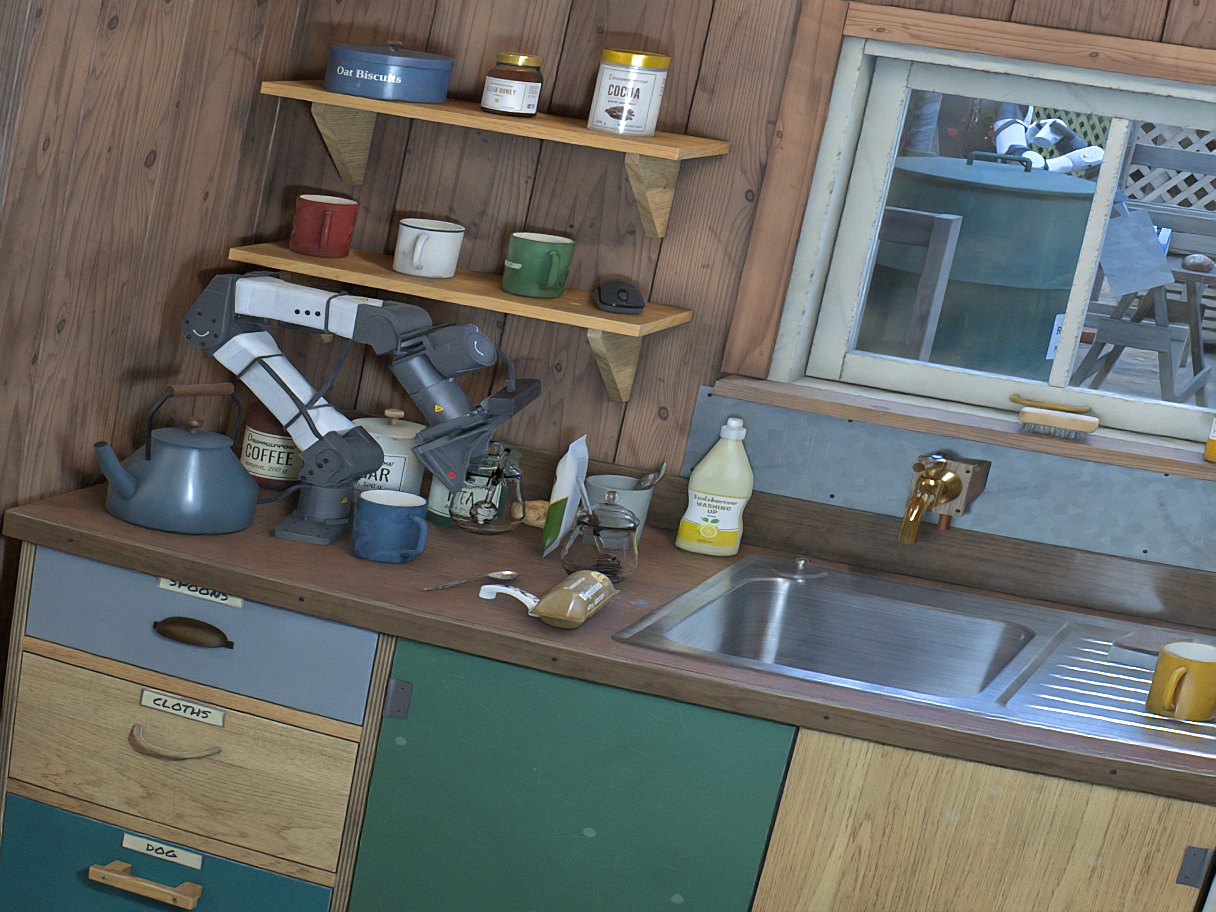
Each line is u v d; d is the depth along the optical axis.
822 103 3.109
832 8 3.108
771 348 3.122
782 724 2.519
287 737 2.705
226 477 2.839
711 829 2.540
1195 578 2.941
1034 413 2.970
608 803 2.578
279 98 3.345
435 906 2.642
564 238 3.159
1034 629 2.848
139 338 3.117
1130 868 2.396
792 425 3.124
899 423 3.006
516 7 3.259
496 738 2.621
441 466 2.862
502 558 2.901
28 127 2.790
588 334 3.049
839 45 3.105
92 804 2.790
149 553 2.719
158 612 2.760
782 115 3.125
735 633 2.923
